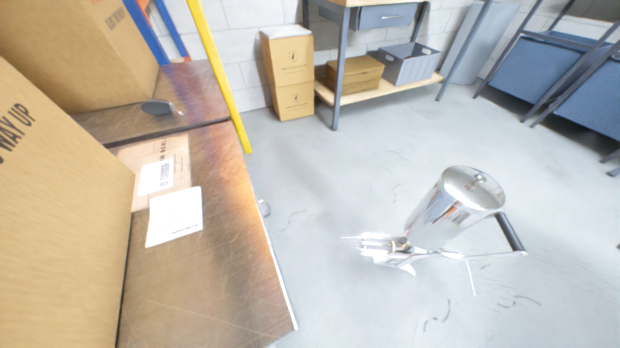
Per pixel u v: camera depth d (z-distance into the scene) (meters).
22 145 0.179
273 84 1.615
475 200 0.469
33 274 0.152
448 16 2.185
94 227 0.219
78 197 0.214
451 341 0.805
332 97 1.706
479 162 1.505
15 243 0.149
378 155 1.545
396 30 2.031
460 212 0.493
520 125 1.842
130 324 0.204
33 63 0.382
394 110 1.993
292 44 1.398
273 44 1.344
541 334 0.824
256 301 0.219
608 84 1.392
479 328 0.835
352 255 1.030
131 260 0.247
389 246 0.874
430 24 2.157
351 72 1.568
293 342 0.798
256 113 1.926
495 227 1.146
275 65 1.446
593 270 0.995
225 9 1.358
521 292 0.926
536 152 1.590
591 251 1.059
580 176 1.421
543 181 1.385
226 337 0.198
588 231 1.136
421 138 1.694
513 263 1.013
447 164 1.487
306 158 1.512
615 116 1.408
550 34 1.865
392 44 2.128
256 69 1.715
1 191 0.152
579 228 1.148
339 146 1.611
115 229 0.247
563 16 1.804
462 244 1.076
